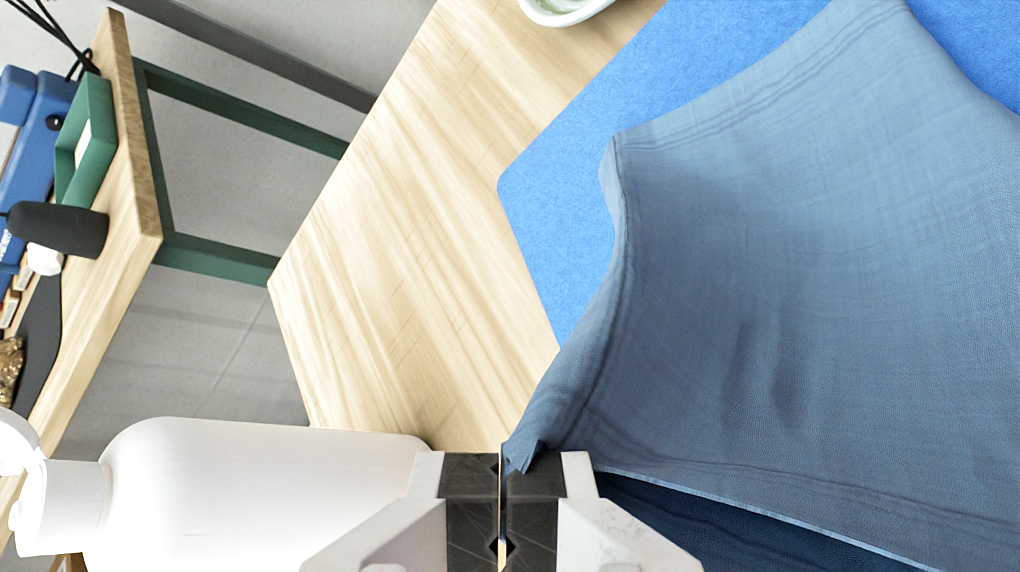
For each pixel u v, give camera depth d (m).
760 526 0.136
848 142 0.233
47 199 1.056
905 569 0.131
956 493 0.133
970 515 0.127
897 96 0.220
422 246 0.412
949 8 0.226
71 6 1.109
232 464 0.278
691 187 0.259
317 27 1.301
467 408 0.354
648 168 0.270
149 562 0.254
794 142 0.250
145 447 0.266
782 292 0.204
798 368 0.177
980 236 0.191
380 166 0.465
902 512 0.124
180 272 1.516
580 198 0.324
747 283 0.203
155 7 1.071
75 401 0.783
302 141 1.250
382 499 0.321
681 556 0.091
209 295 1.590
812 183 0.238
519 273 0.348
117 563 0.254
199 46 1.233
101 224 0.762
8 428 0.261
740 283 0.201
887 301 0.197
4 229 1.026
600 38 0.343
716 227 0.230
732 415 0.156
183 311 1.588
